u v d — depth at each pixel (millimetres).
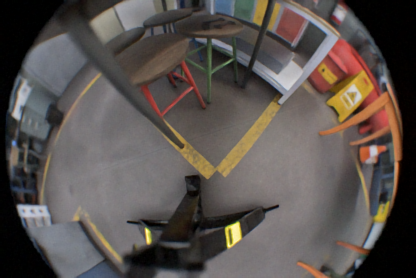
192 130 711
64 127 785
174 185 638
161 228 509
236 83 789
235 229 282
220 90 775
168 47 309
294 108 736
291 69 656
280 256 477
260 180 629
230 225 276
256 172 641
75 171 660
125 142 706
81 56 906
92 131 742
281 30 776
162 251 149
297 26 582
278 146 673
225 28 340
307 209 556
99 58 90
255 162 655
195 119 727
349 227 388
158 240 165
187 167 660
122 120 748
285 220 555
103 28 668
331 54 413
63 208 553
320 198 563
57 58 476
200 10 1282
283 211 572
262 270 455
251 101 750
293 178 619
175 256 147
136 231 563
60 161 685
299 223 536
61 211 537
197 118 728
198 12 1243
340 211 492
